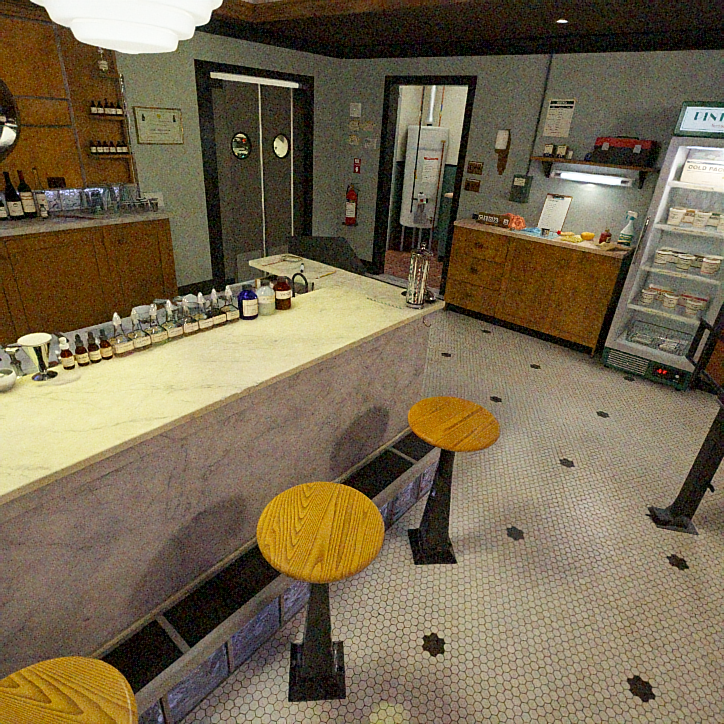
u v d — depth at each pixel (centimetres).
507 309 437.1
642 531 228.8
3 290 303.1
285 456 175.8
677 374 352.7
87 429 120.3
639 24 312.6
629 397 345.8
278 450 171.4
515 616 184.9
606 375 375.3
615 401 339.4
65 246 321.9
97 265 341.9
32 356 135.7
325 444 193.6
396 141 629.1
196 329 173.6
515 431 298.1
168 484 137.6
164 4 100.7
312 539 126.0
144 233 359.4
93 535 124.1
